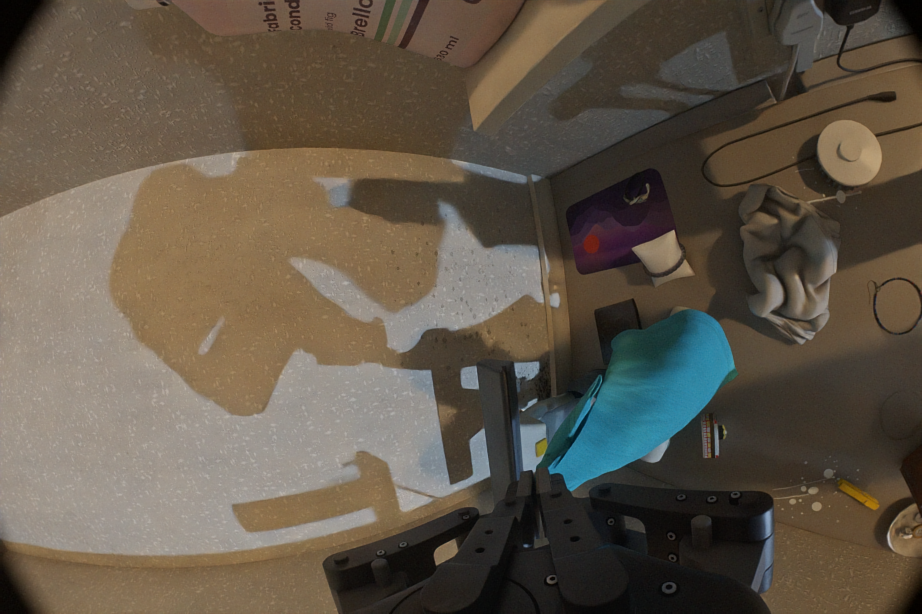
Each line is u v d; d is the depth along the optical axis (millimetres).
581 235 456
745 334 218
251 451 242
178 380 195
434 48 104
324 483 291
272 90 160
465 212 412
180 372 198
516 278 467
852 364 85
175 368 194
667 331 212
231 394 236
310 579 210
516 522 60
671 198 286
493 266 440
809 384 135
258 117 188
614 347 250
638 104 236
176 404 191
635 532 56
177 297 198
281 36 106
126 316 153
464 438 410
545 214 487
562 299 508
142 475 141
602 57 170
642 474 370
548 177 495
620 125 292
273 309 269
